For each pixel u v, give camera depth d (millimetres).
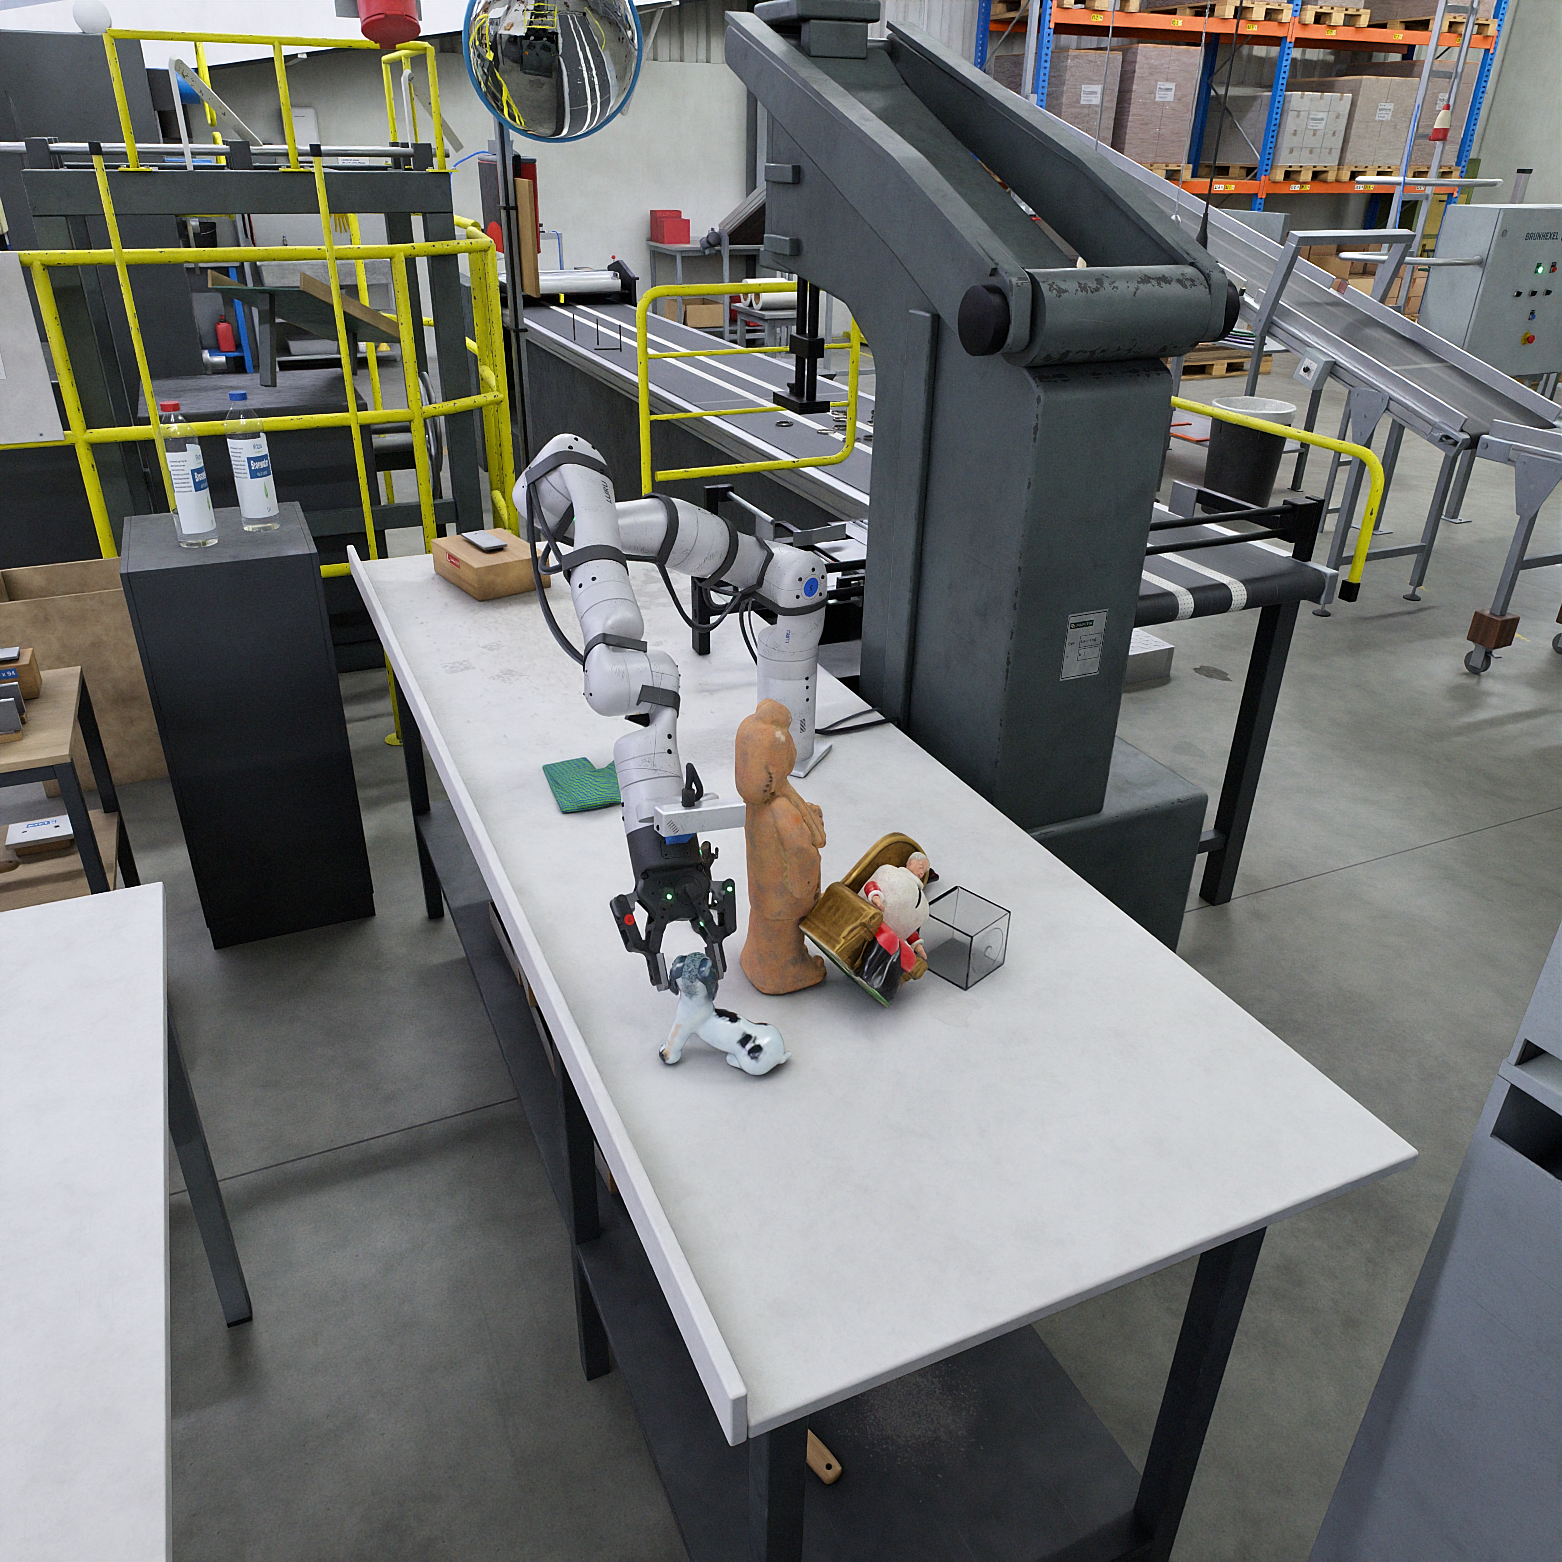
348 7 1422
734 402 4439
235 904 2979
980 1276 1048
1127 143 11355
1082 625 1862
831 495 3423
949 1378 1646
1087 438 1713
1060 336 1600
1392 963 3034
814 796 1809
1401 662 4811
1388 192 12815
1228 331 1736
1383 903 3274
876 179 1812
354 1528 1770
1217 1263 1254
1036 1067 1286
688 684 2172
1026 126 1966
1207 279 1686
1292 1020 2830
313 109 9650
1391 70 12695
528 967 1413
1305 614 5289
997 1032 1336
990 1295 1031
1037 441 1683
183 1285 2138
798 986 1387
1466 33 5426
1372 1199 2352
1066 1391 1631
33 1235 1183
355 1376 1987
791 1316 1010
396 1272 2169
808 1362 972
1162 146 11524
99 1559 916
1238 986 2942
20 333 3465
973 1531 1465
